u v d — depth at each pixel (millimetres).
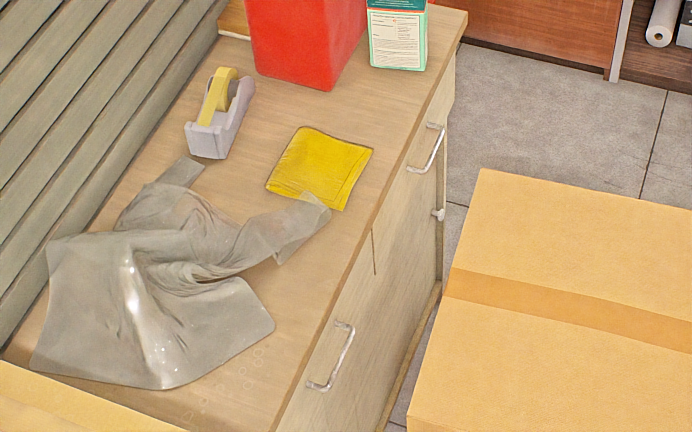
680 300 1573
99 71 1310
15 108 1160
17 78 1150
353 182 1386
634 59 2614
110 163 1389
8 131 1161
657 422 1443
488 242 1667
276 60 1497
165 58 1464
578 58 2608
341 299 1372
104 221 1371
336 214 1356
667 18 2607
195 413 1175
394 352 1933
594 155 2483
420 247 1926
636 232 1663
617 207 1699
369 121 1465
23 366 1230
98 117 1343
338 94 1505
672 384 1480
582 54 2593
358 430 1802
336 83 1520
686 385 1478
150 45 1431
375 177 1394
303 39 1442
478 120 2582
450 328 1564
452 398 1486
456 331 1560
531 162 2480
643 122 2545
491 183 1749
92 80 1300
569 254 1642
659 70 2582
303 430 1350
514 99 2624
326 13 1403
